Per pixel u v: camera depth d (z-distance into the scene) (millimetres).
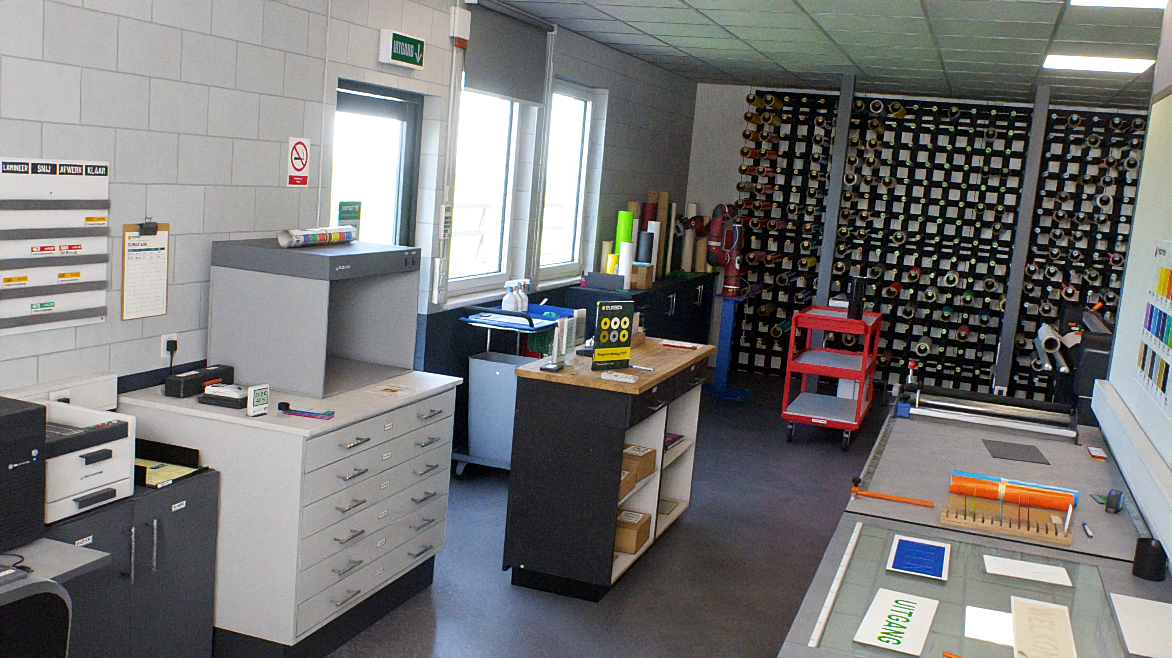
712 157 10769
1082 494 3693
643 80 9123
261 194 4517
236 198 4370
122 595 3365
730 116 10670
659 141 9790
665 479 6028
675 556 5451
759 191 10257
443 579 4893
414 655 4131
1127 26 5318
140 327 3957
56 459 3055
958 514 3206
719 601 4922
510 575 5010
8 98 3304
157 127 3907
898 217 10217
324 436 3775
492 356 6561
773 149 10538
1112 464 4172
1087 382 6203
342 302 4805
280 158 4606
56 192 3504
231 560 3798
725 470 7138
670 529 5857
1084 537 3210
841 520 3165
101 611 3289
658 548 5545
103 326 3787
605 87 8234
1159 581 2876
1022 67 7290
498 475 6571
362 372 4577
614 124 8576
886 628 2409
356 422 3981
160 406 3817
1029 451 4254
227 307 4176
